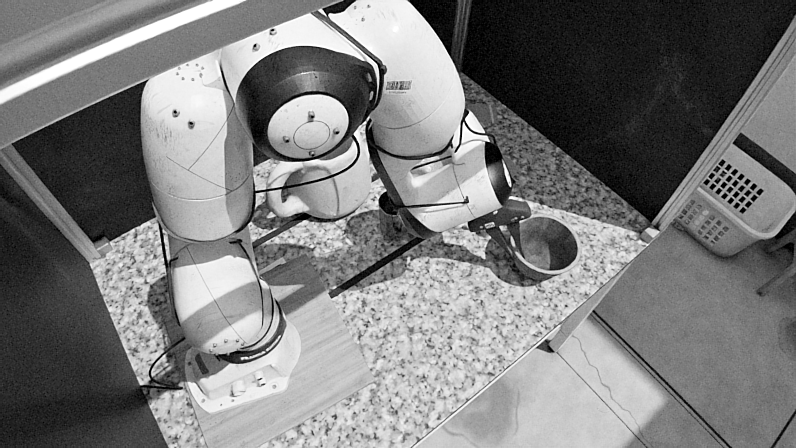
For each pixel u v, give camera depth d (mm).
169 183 451
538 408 1604
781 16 674
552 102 1191
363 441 833
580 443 1536
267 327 757
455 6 1259
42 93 86
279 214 1023
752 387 1633
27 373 474
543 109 1229
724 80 808
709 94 845
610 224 1111
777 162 1868
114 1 84
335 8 1027
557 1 1025
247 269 608
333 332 941
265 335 750
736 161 1980
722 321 1788
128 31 91
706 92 848
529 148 1249
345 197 1041
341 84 372
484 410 1599
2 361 435
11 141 88
